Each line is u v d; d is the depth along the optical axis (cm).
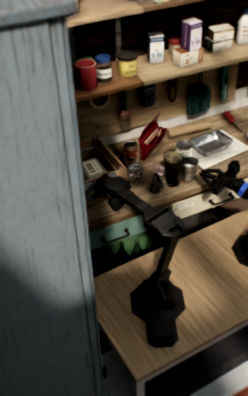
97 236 206.0
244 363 226.5
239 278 195.8
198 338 175.0
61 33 70.8
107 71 196.0
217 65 210.8
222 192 225.5
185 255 206.2
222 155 228.4
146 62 213.2
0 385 113.1
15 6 65.5
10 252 90.5
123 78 202.0
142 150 225.7
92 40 206.5
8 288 95.8
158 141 229.4
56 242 94.2
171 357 169.4
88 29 202.8
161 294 180.4
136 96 230.9
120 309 185.7
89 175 207.8
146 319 180.8
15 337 105.4
